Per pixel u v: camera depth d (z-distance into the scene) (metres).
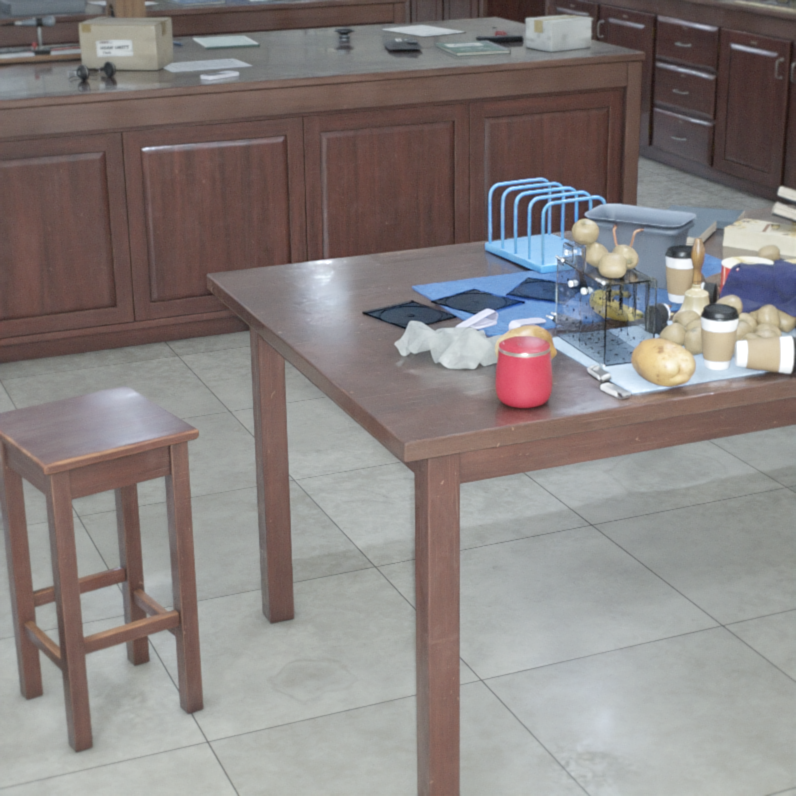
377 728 3.242
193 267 5.562
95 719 3.288
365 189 5.721
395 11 7.919
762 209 3.974
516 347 2.632
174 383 5.237
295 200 5.632
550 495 4.339
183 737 3.219
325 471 4.517
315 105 5.532
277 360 3.468
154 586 3.854
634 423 2.686
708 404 2.732
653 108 8.346
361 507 4.279
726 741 3.180
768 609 3.704
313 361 2.909
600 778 3.064
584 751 3.153
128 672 3.467
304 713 3.300
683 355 2.716
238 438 4.766
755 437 4.722
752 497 4.309
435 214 5.858
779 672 3.432
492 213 5.947
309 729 3.241
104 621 3.689
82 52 5.691
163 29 5.714
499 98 5.813
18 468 3.129
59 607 3.073
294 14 7.730
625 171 6.086
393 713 3.295
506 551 4.013
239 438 4.766
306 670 3.466
